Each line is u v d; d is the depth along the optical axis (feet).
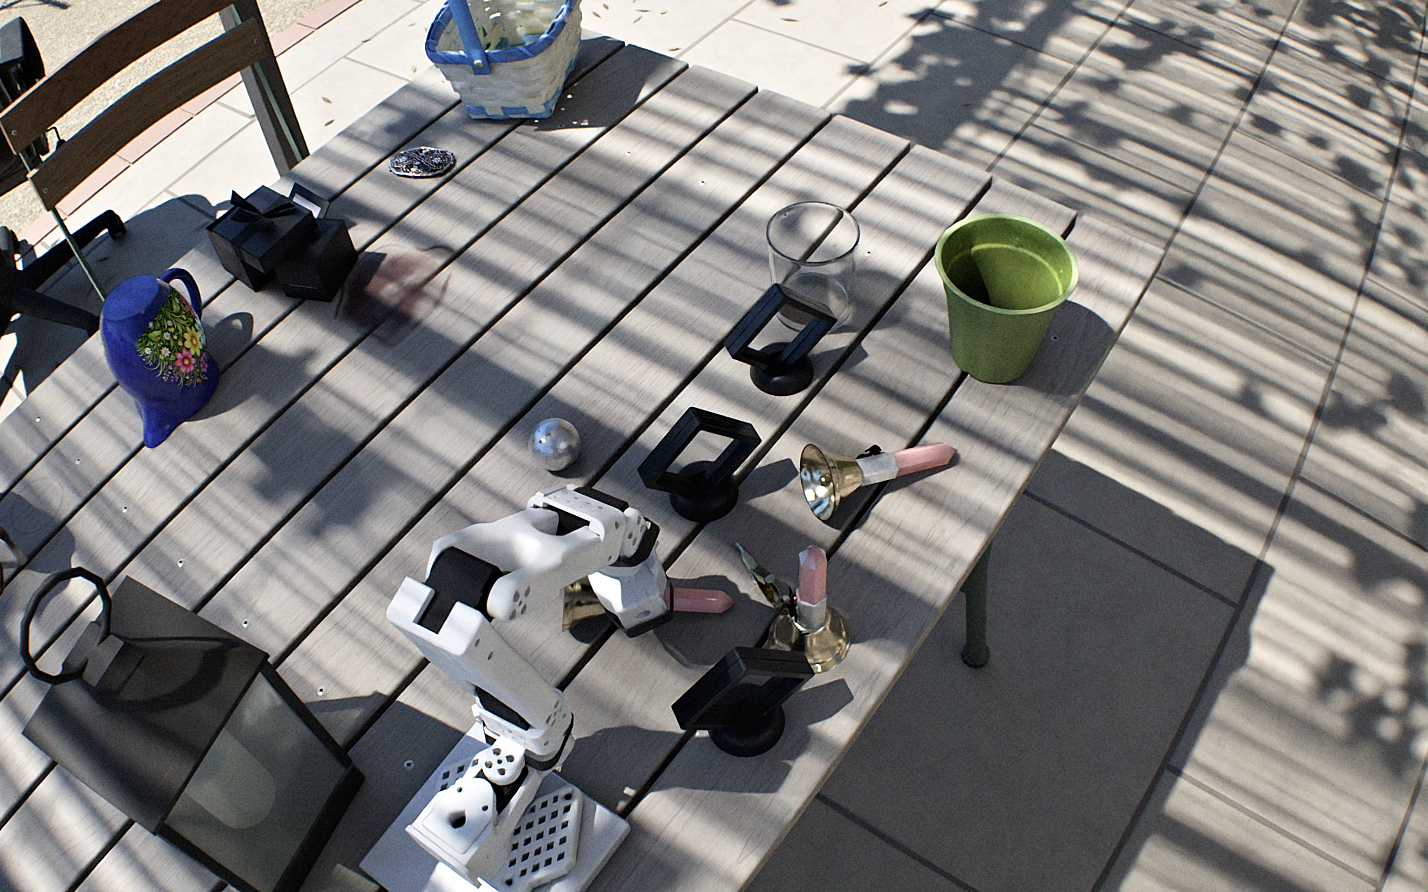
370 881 2.342
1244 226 6.841
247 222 3.330
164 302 3.018
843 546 2.783
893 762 4.909
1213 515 5.529
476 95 3.861
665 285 3.389
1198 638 5.117
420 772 2.500
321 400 3.227
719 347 3.250
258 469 3.088
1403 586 5.127
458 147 3.921
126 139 4.557
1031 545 5.527
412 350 3.316
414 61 8.754
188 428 3.211
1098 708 4.961
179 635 1.949
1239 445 5.783
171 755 1.837
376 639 2.724
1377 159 7.261
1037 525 5.595
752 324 2.930
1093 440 5.887
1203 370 6.122
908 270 3.349
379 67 8.765
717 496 2.841
